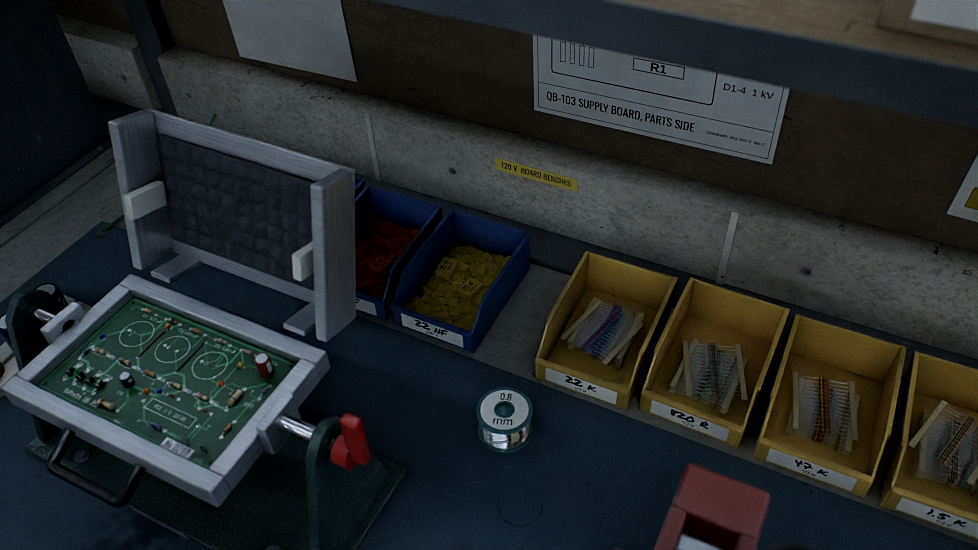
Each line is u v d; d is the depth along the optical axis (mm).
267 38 1094
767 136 847
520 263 960
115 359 730
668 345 873
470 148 1005
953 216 812
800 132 829
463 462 803
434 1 564
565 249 1013
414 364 893
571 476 787
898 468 734
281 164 704
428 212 1013
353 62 1052
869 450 795
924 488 764
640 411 842
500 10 544
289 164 700
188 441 664
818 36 471
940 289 831
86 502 786
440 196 1089
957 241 828
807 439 807
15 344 763
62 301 930
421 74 1012
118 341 745
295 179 696
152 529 762
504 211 1051
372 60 1035
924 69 444
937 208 814
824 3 499
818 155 836
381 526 757
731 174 900
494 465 799
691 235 934
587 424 829
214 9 1107
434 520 759
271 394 684
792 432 811
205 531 751
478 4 549
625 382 865
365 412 850
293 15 1044
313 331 934
